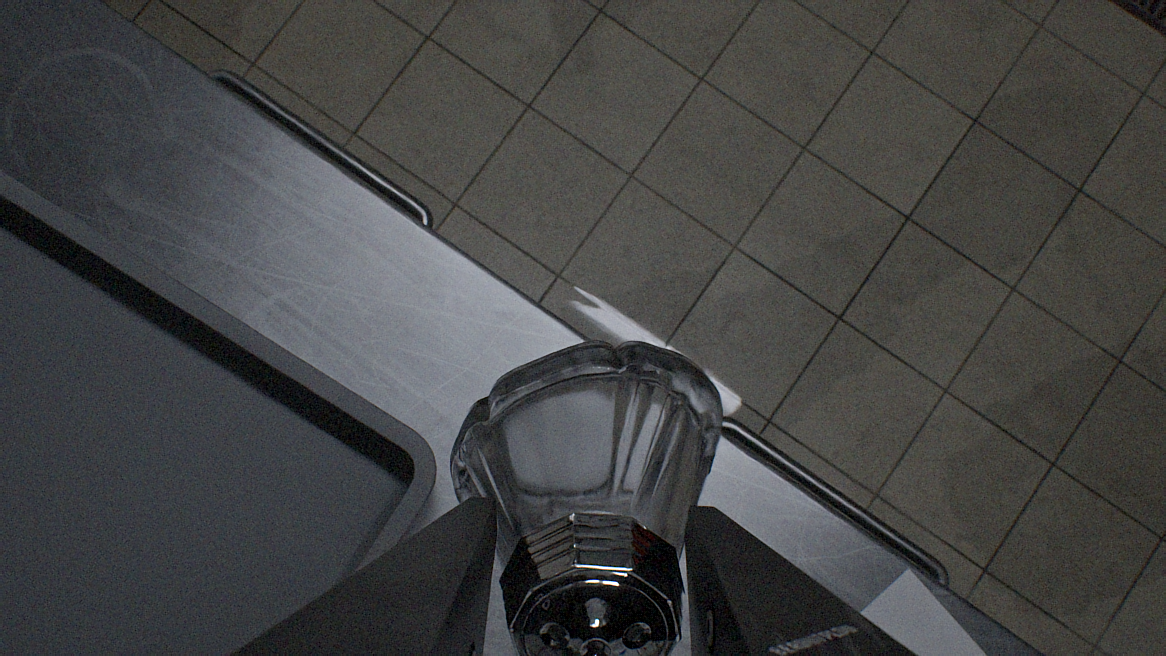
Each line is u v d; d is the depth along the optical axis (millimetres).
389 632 124
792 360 1379
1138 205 1416
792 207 1404
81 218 472
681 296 1386
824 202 1406
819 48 1432
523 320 471
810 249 1398
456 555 157
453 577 146
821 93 1424
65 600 448
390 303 471
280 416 460
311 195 476
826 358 1381
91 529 452
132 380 460
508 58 1420
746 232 1399
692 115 1416
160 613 448
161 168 476
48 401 458
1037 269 1402
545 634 178
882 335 1386
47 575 449
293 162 477
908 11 1441
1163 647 1346
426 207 585
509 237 1390
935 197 1411
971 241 1404
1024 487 1367
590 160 1405
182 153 477
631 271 1389
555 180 1401
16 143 476
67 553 451
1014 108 1428
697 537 181
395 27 1421
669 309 1384
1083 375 1386
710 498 464
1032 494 1366
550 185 1400
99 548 451
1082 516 1364
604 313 1381
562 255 1389
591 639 175
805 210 1404
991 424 1376
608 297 1384
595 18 1430
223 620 449
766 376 1376
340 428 460
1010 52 1438
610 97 1417
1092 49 1441
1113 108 1432
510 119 1410
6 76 479
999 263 1402
